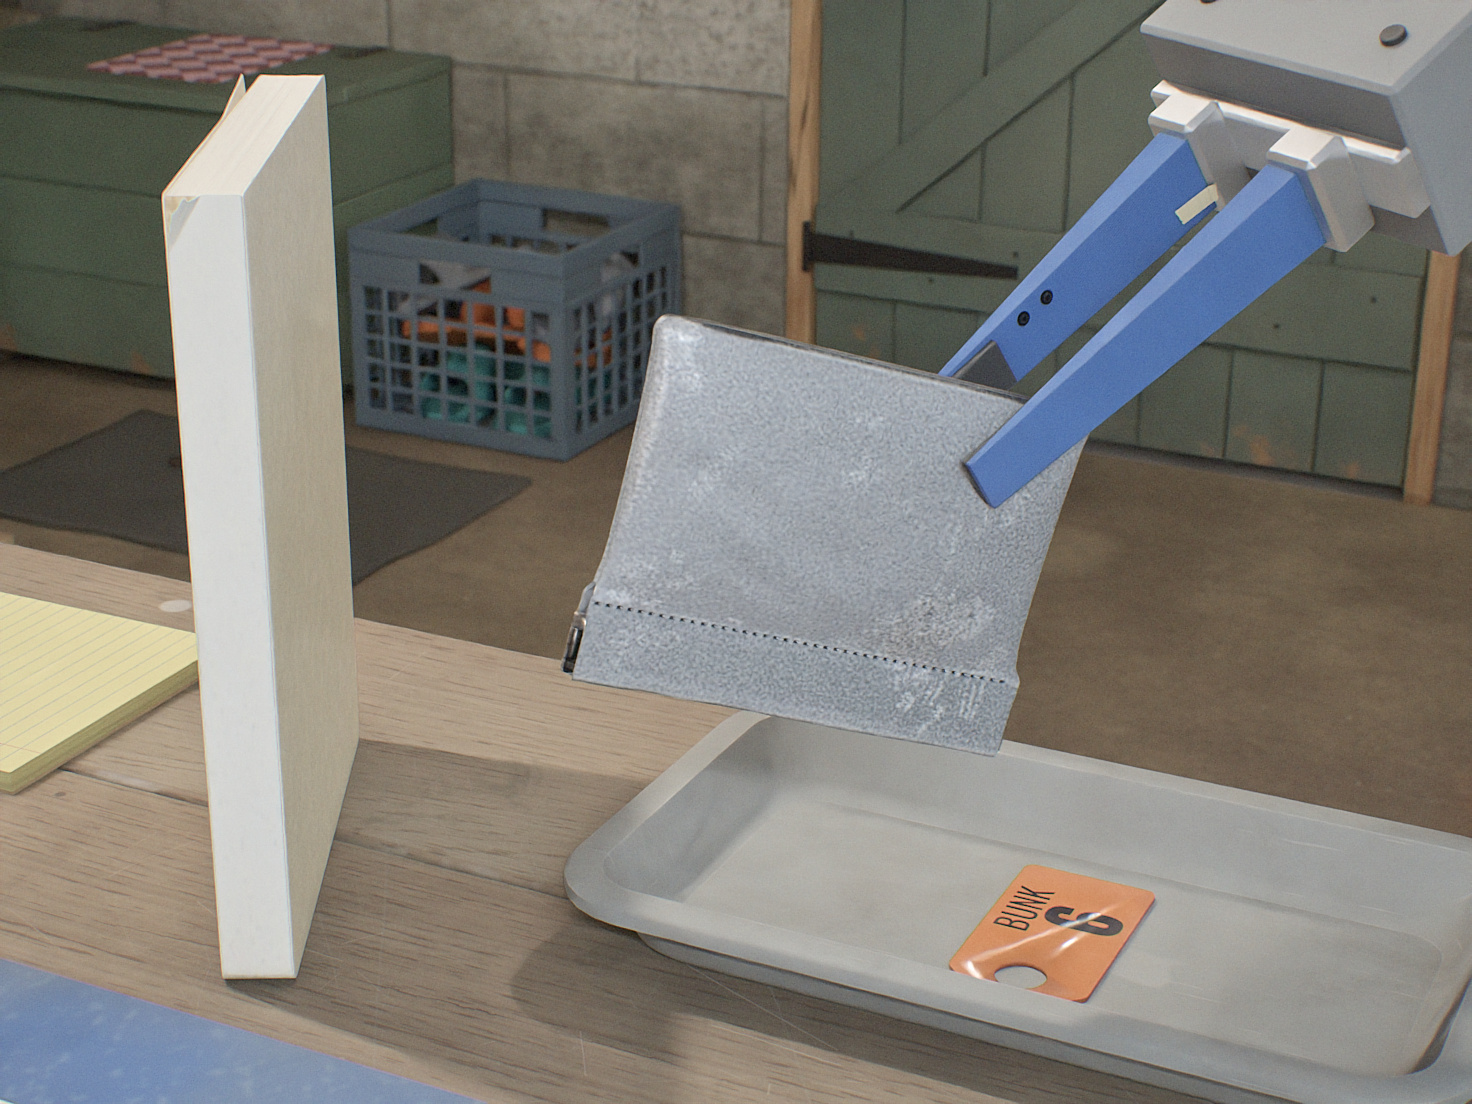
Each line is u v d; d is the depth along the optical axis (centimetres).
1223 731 256.6
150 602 89.5
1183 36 60.3
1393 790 244.5
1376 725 258.2
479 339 347.6
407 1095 58.2
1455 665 272.5
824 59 336.4
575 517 312.3
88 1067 59.1
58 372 365.8
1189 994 64.8
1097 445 337.9
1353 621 283.7
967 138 329.5
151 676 81.7
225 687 62.4
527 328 326.3
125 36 369.2
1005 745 73.6
